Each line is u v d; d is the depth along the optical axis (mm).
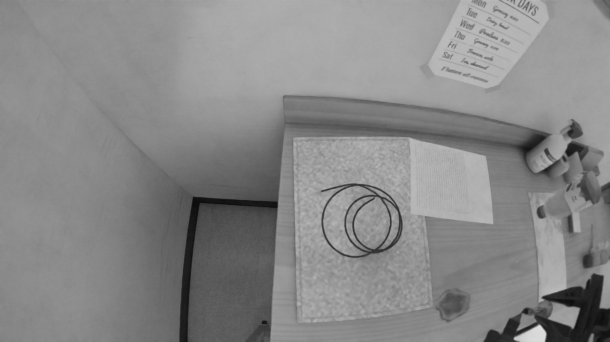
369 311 485
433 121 609
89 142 569
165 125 712
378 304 491
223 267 1360
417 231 555
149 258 922
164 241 1066
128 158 787
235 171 1036
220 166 994
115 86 521
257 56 473
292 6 362
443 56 424
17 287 254
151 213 960
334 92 572
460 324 463
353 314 484
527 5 246
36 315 290
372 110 594
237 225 1459
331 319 480
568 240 525
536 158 586
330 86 553
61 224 452
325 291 504
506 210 576
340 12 368
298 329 474
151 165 955
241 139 791
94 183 603
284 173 612
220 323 1229
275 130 738
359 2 345
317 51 458
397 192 593
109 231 673
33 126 341
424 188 598
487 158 641
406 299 493
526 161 637
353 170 613
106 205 664
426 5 326
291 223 566
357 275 518
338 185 598
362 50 446
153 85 537
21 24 212
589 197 341
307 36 424
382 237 550
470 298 488
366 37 415
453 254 534
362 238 550
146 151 881
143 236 889
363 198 586
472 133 636
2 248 233
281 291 507
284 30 412
